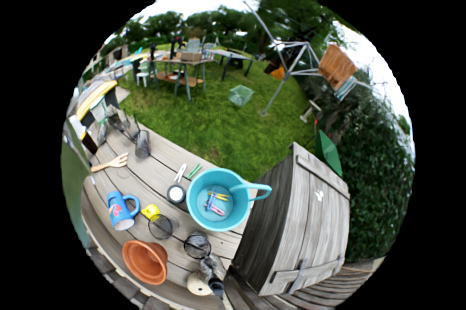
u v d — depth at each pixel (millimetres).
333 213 467
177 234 254
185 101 1685
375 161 823
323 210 453
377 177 750
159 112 1375
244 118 1912
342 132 2128
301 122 2703
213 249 265
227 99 2049
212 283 109
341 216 480
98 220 105
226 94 2125
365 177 1088
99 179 189
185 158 386
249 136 1716
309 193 479
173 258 205
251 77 3410
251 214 759
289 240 331
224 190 372
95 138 225
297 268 263
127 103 1241
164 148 375
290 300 167
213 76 2535
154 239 215
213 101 1915
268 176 832
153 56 928
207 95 1955
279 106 2695
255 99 2430
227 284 361
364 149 1205
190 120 1474
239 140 1576
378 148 800
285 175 597
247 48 10917
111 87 311
